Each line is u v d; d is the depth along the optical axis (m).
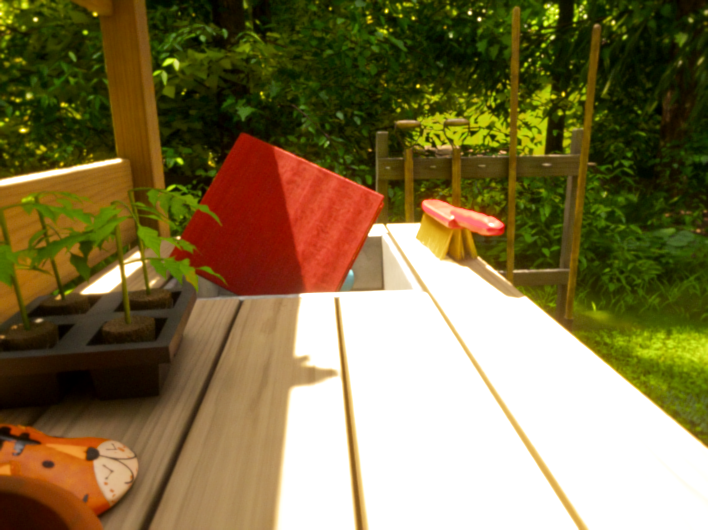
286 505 0.258
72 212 0.362
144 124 0.830
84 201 0.673
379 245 0.887
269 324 0.491
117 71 0.808
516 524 0.244
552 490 0.266
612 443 0.304
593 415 0.333
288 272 0.643
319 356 0.423
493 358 0.414
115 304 0.425
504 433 0.315
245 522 0.248
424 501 0.260
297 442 0.309
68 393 0.370
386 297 0.562
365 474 0.281
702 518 0.246
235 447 0.305
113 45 0.798
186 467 0.288
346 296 0.567
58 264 0.601
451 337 0.456
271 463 0.291
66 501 0.124
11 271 0.314
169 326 0.377
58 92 5.773
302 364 0.409
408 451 0.299
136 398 0.362
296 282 0.639
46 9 7.046
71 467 0.257
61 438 0.275
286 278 0.641
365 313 0.516
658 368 2.240
